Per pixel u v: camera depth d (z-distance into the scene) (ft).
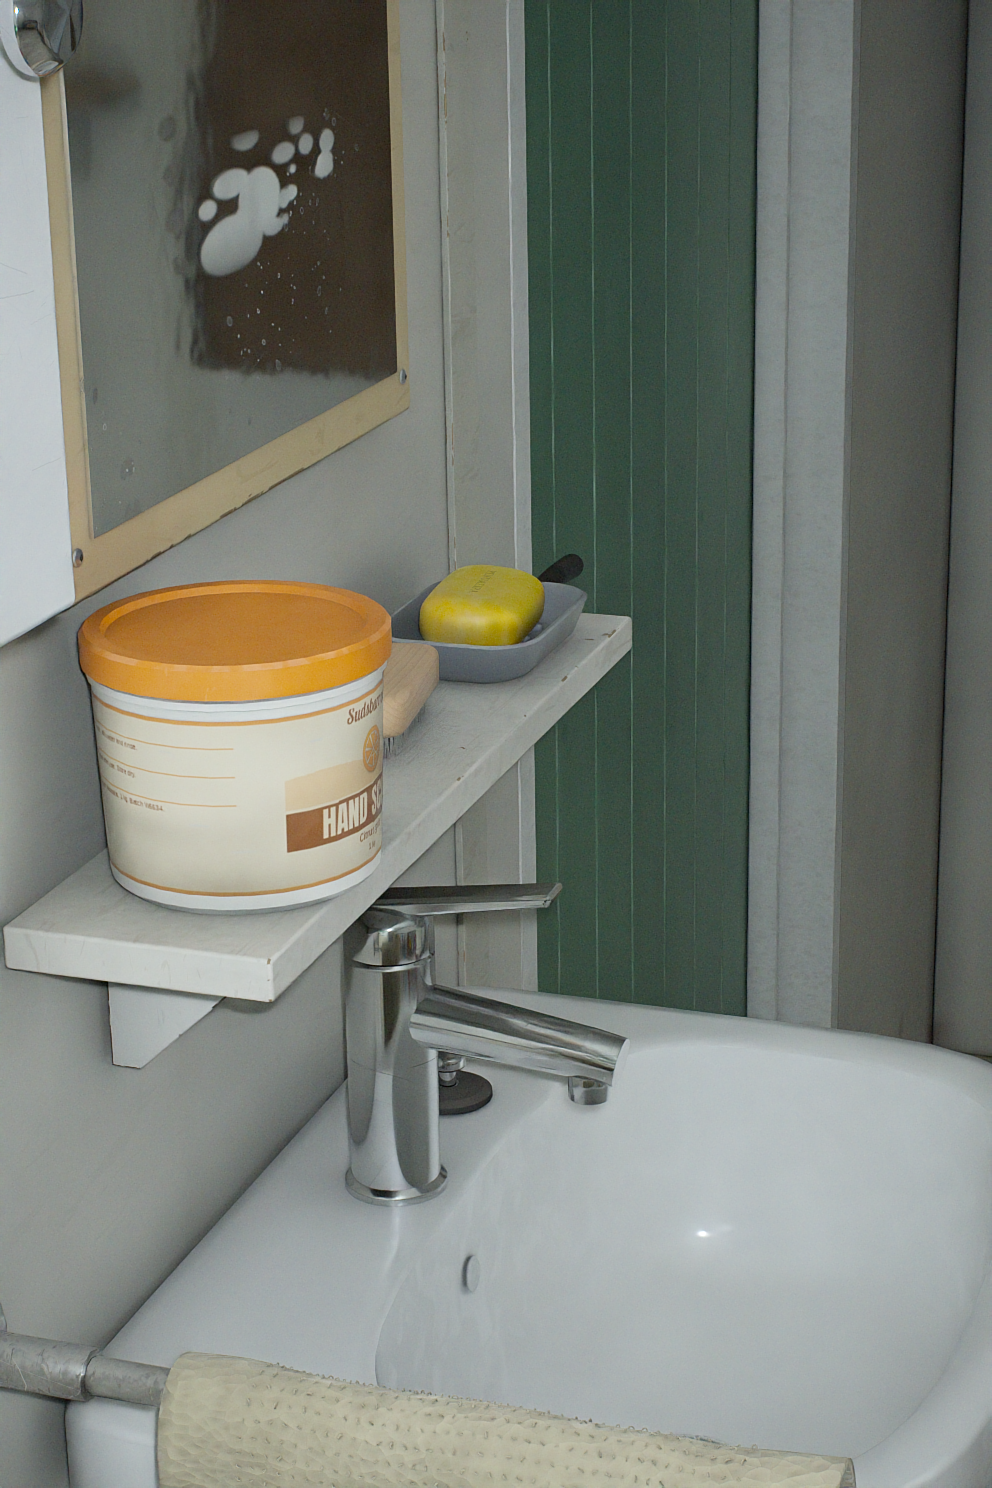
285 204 4.418
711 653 8.541
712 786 8.701
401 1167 4.686
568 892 7.378
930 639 10.414
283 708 3.790
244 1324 4.353
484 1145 4.903
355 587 5.028
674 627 8.118
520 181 5.661
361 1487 3.681
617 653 5.136
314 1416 3.700
